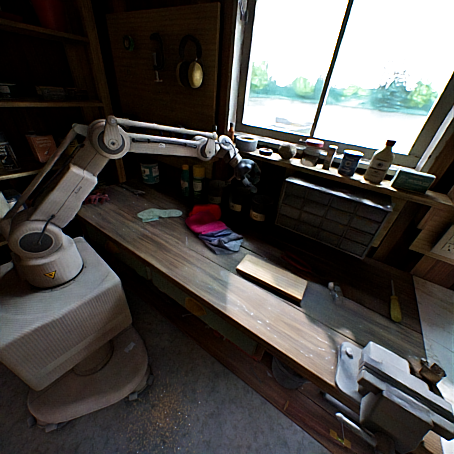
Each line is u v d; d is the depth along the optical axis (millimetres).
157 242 845
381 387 375
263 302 650
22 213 607
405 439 356
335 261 848
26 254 589
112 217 965
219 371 1236
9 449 911
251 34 851
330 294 701
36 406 849
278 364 947
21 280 681
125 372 973
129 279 1473
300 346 546
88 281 707
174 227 943
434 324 636
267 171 1093
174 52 994
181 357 1281
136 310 1513
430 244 752
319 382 498
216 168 1173
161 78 1099
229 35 846
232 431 1025
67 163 604
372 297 708
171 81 1073
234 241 878
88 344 734
